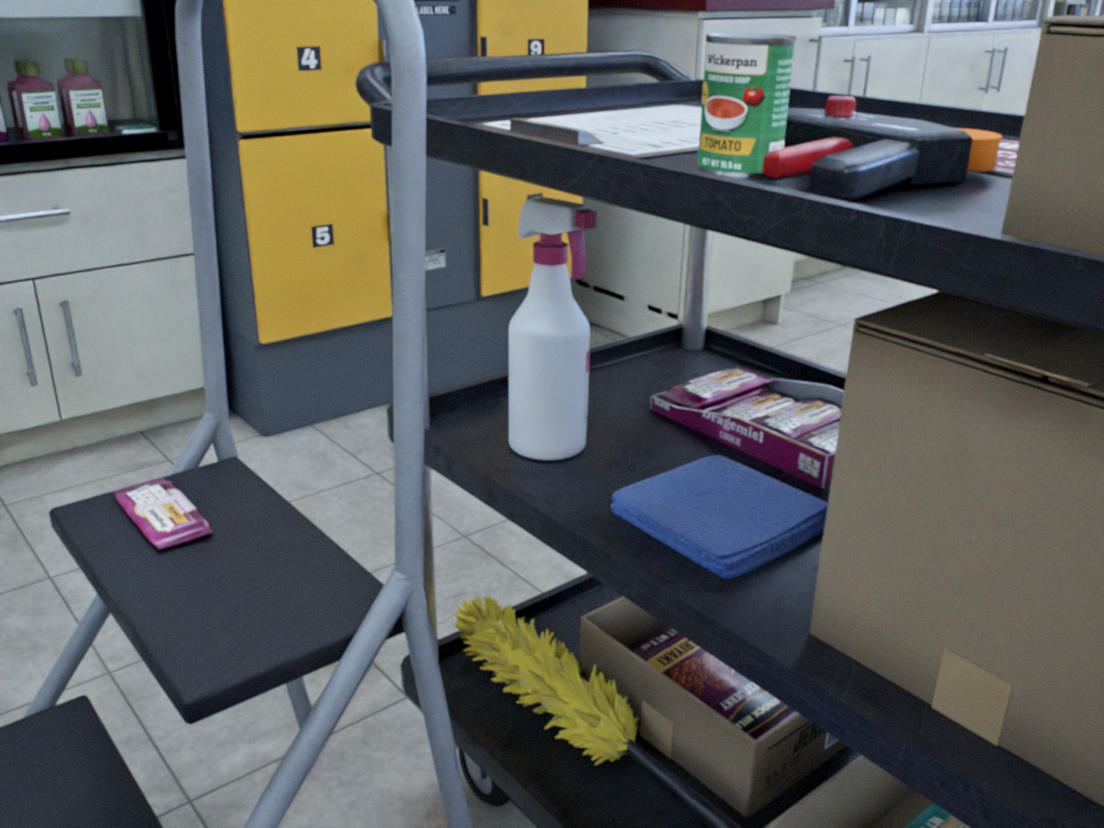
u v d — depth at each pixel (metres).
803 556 0.867
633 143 0.887
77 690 1.440
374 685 1.461
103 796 0.957
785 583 0.829
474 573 1.736
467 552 1.798
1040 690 0.623
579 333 0.986
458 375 2.513
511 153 0.795
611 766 1.100
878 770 0.985
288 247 2.070
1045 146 0.556
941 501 0.646
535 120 1.013
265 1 1.880
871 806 1.003
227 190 2.040
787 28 2.583
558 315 0.977
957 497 0.636
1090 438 0.560
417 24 0.666
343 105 2.045
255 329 2.105
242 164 1.955
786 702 0.702
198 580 0.889
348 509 1.934
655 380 1.237
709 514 0.898
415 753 1.336
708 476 0.963
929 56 3.385
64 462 2.096
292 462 2.113
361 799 1.260
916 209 0.671
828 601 0.742
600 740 1.062
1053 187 0.558
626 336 2.879
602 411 1.147
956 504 0.637
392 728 1.379
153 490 1.016
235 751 1.334
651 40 2.533
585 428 1.044
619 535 0.895
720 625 0.736
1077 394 0.561
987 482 0.617
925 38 3.337
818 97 1.127
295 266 2.093
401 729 1.377
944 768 0.608
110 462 2.100
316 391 2.266
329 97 2.020
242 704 1.419
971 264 0.516
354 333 2.280
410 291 0.723
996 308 0.687
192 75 0.963
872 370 0.662
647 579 0.791
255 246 2.024
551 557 1.788
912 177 0.728
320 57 1.981
